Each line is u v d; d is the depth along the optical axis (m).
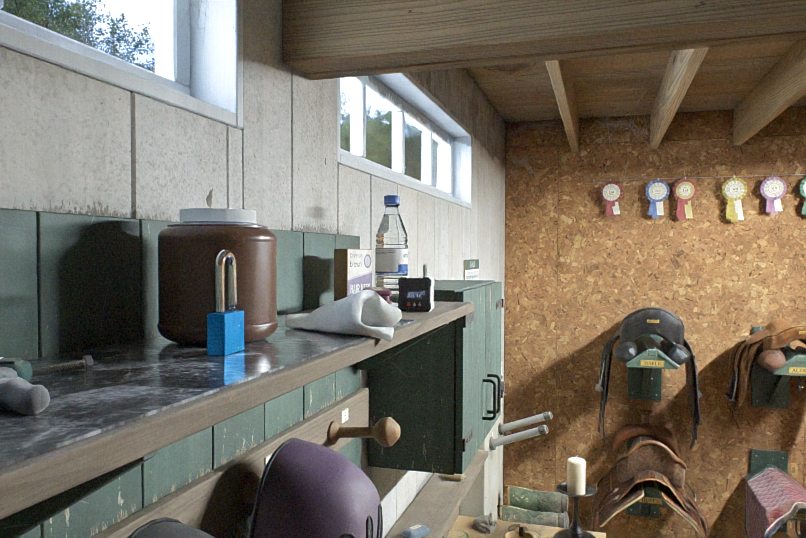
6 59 0.593
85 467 0.335
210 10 0.972
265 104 1.049
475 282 1.849
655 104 3.056
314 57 1.077
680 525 3.418
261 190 1.040
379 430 1.173
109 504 0.699
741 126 3.097
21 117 0.609
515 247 3.631
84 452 0.334
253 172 1.016
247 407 0.488
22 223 0.589
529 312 3.618
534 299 3.608
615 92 2.953
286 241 1.085
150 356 0.612
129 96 0.747
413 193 1.874
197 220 0.686
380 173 1.589
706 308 3.355
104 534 0.677
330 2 1.067
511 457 3.668
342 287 1.156
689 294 3.376
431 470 1.474
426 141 2.361
